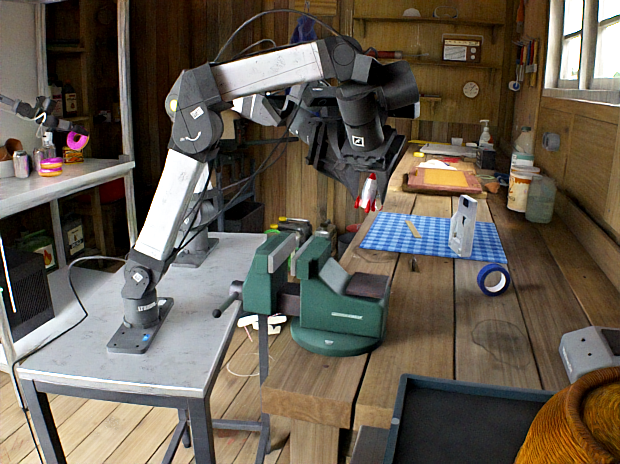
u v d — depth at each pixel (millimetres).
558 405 326
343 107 708
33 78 2235
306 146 3535
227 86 692
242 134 3239
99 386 678
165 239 767
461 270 987
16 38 2072
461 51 2891
